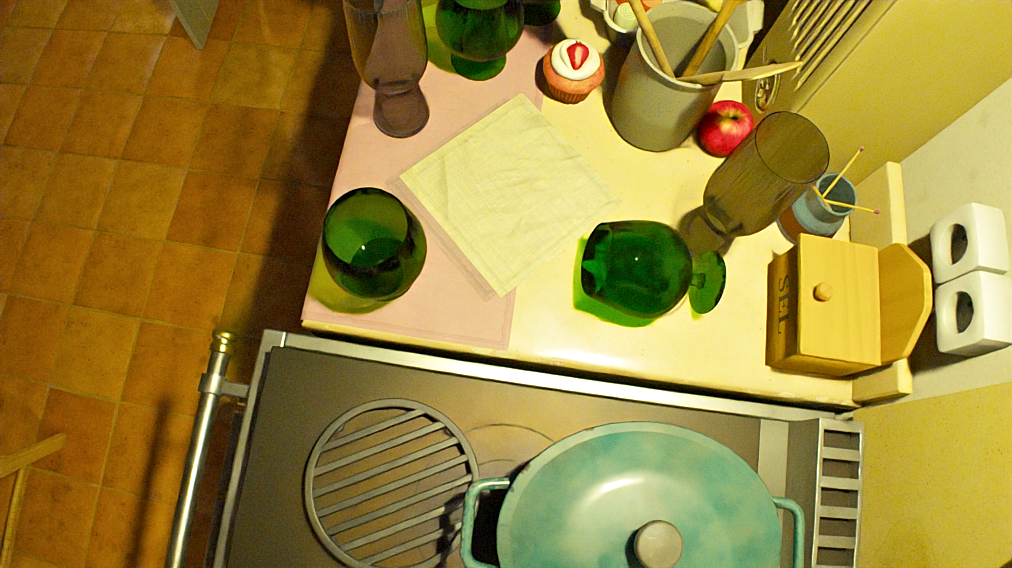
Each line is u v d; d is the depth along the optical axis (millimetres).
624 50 799
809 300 614
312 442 637
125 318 1561
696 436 558
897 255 600
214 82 1773
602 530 514
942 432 519
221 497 716
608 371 683
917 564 513
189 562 1401
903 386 597
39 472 1432
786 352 640
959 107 557
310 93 1775
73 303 1563
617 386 707
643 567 506
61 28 1815
